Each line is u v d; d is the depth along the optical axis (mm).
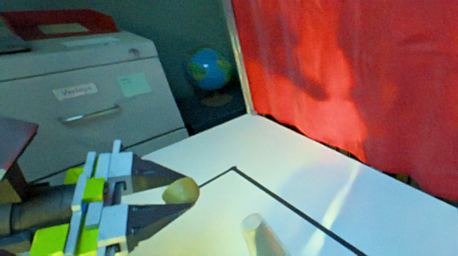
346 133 783
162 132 991
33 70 685
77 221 253
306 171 717
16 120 250
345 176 706
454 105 529
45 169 760
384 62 582
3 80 651
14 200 237
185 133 1064
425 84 573
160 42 1400
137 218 279
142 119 924
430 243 534
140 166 328
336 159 772
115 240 256
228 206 596
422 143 636
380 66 592
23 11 970
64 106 753
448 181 624
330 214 589
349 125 760
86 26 1035
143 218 283
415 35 532
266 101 980
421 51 545
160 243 507
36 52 703
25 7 1004
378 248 519
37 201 247
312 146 826
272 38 791
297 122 908
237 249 503
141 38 906
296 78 798
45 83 709
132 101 883
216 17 1600
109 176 299
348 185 676
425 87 576
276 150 798
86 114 775
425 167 643
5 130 234
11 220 233
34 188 258
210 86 1403
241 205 600
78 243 246
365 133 713
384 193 656
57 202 253
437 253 515
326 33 659
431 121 584
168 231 531
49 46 762
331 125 797
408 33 533
